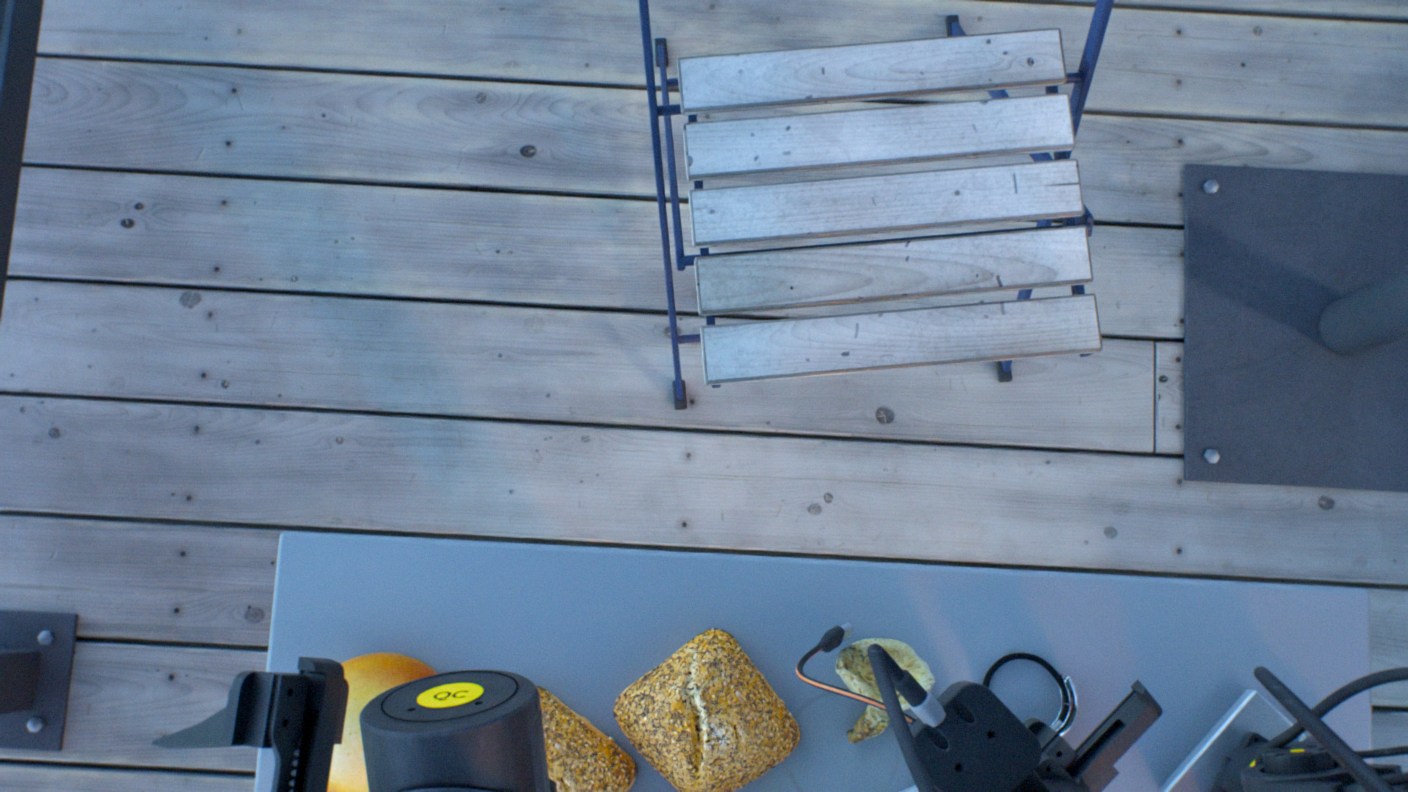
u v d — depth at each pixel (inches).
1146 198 64.38
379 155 64.31
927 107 45.89
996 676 32.31
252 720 20.35
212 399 62.55
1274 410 62.60
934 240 45.18
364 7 65.41
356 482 62.00
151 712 60.39
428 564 32.56
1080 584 32.65
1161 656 32.42
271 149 64.30
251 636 60.96
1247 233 63.85
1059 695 32.26
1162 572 62.94
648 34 43.48
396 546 32.62
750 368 44.46
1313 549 61.99
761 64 46.07
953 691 22.73
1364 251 63.77
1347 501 62.33
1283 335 63.13
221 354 62.86
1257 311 63.29
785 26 65.49
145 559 61.42
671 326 57.13
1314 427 62.51
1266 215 63.99
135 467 61.99
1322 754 26.99
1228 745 31.60
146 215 63.76
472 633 32.33
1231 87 65.26
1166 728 32.17
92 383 62.59
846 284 44.92
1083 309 44.87
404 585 32.48
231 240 63.63
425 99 64.75
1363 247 63.80
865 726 31.54
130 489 61.84
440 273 63.49
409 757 17.03
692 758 30.49
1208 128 64.93
